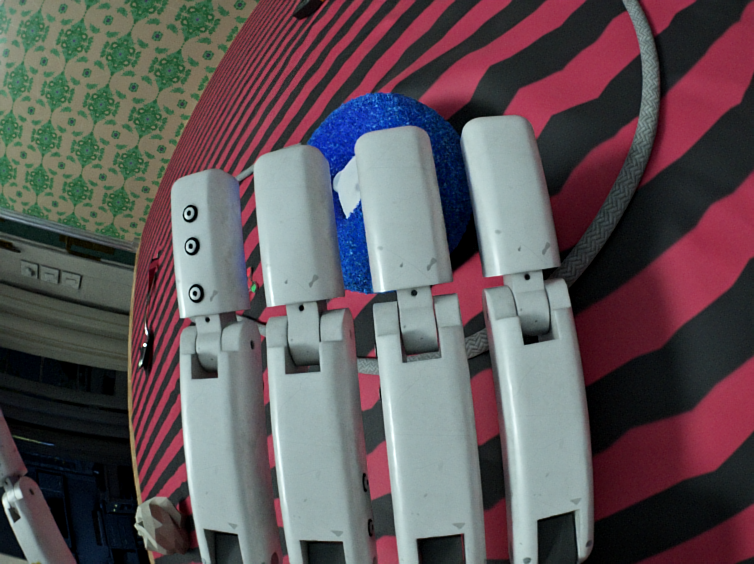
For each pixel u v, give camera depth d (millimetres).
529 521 50
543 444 54
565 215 97
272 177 67
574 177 95
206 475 60
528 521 50
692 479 56
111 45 489
